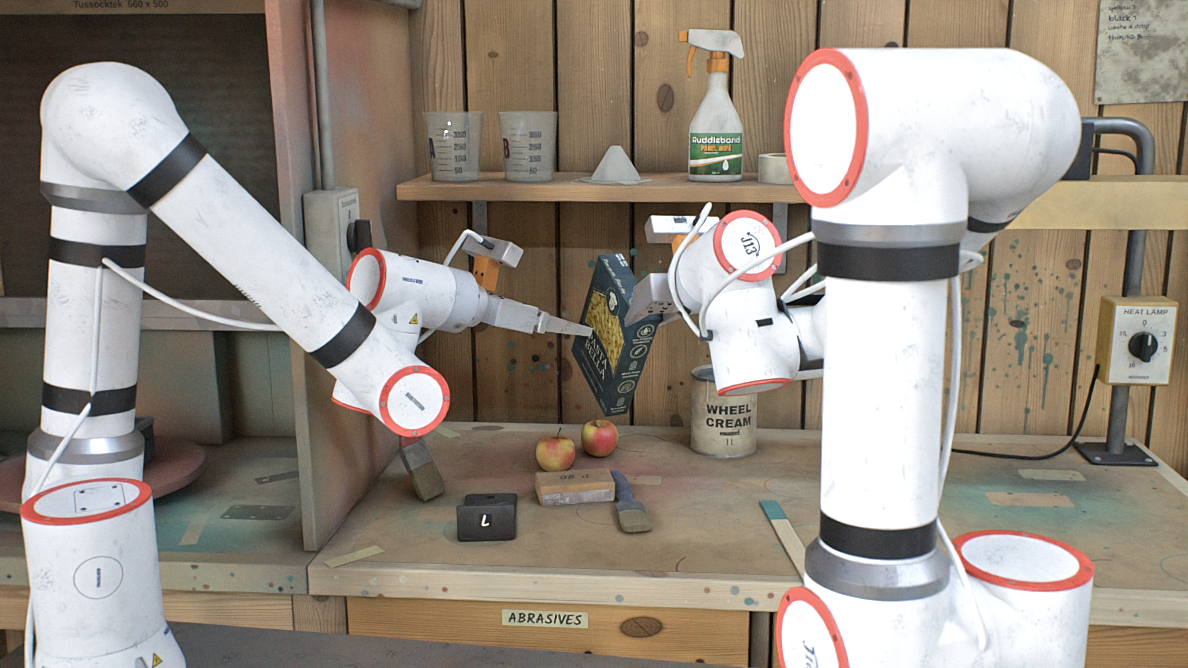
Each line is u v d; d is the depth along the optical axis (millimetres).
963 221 813
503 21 1814
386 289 1249
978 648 879
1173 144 1767
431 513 1543
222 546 1440
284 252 1099
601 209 1870
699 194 1610
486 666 1179
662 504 1571
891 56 790
